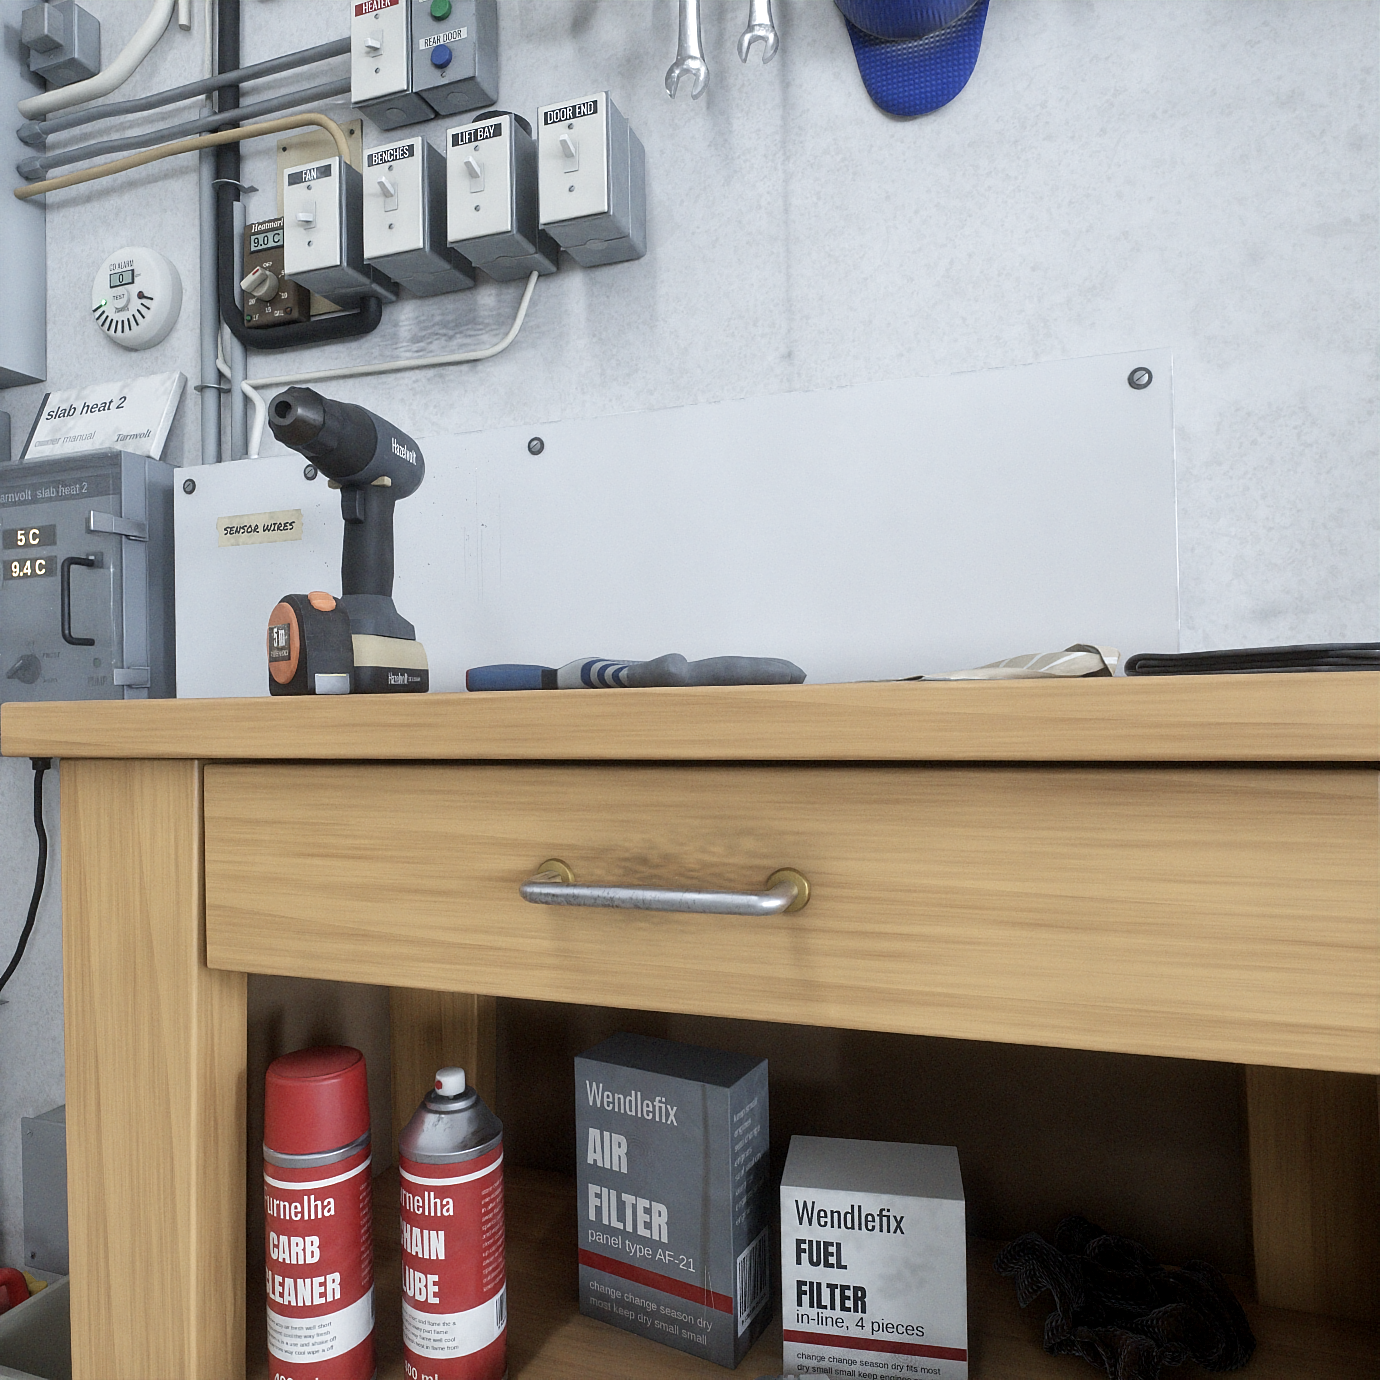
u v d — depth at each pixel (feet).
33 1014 4.226
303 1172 1.932
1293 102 2.675
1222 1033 1.330
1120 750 1.314
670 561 2.971
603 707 1.562
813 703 1.451
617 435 3.029
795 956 1.525
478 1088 2.935
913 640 2.734
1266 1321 2.178
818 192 3.109
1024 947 1.415
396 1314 2.273
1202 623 2.747
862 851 1.492
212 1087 1.955
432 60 3.343
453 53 3.343
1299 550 2.669
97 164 4.122
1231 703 1.270
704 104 3.235
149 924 1.948
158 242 4.008
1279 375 2.686
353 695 1.724
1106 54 2.831
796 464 2.844
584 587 3.064
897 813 1.475
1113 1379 1.958
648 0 3.301
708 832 1.572
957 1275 1.961
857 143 3.069
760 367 3.169
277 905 1.852
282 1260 1.937
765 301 3.165
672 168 3.271
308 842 1.829
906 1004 1.469
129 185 4.062
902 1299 1.983
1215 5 2.738
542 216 3.045
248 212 3.855
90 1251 2.000
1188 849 1.345
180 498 3.601
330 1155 1.949
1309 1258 2.209
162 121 4.005
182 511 3.598
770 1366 2.073
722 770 1.566
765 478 2.874
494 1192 2.003
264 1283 2.403
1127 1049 1.370
